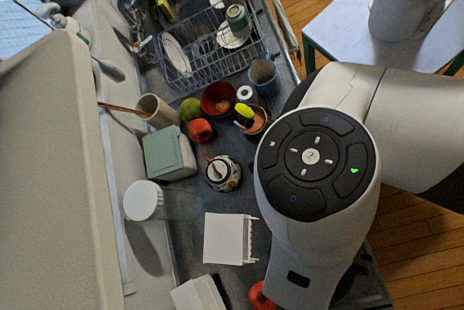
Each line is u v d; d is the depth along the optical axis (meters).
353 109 0.177
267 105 0.807
